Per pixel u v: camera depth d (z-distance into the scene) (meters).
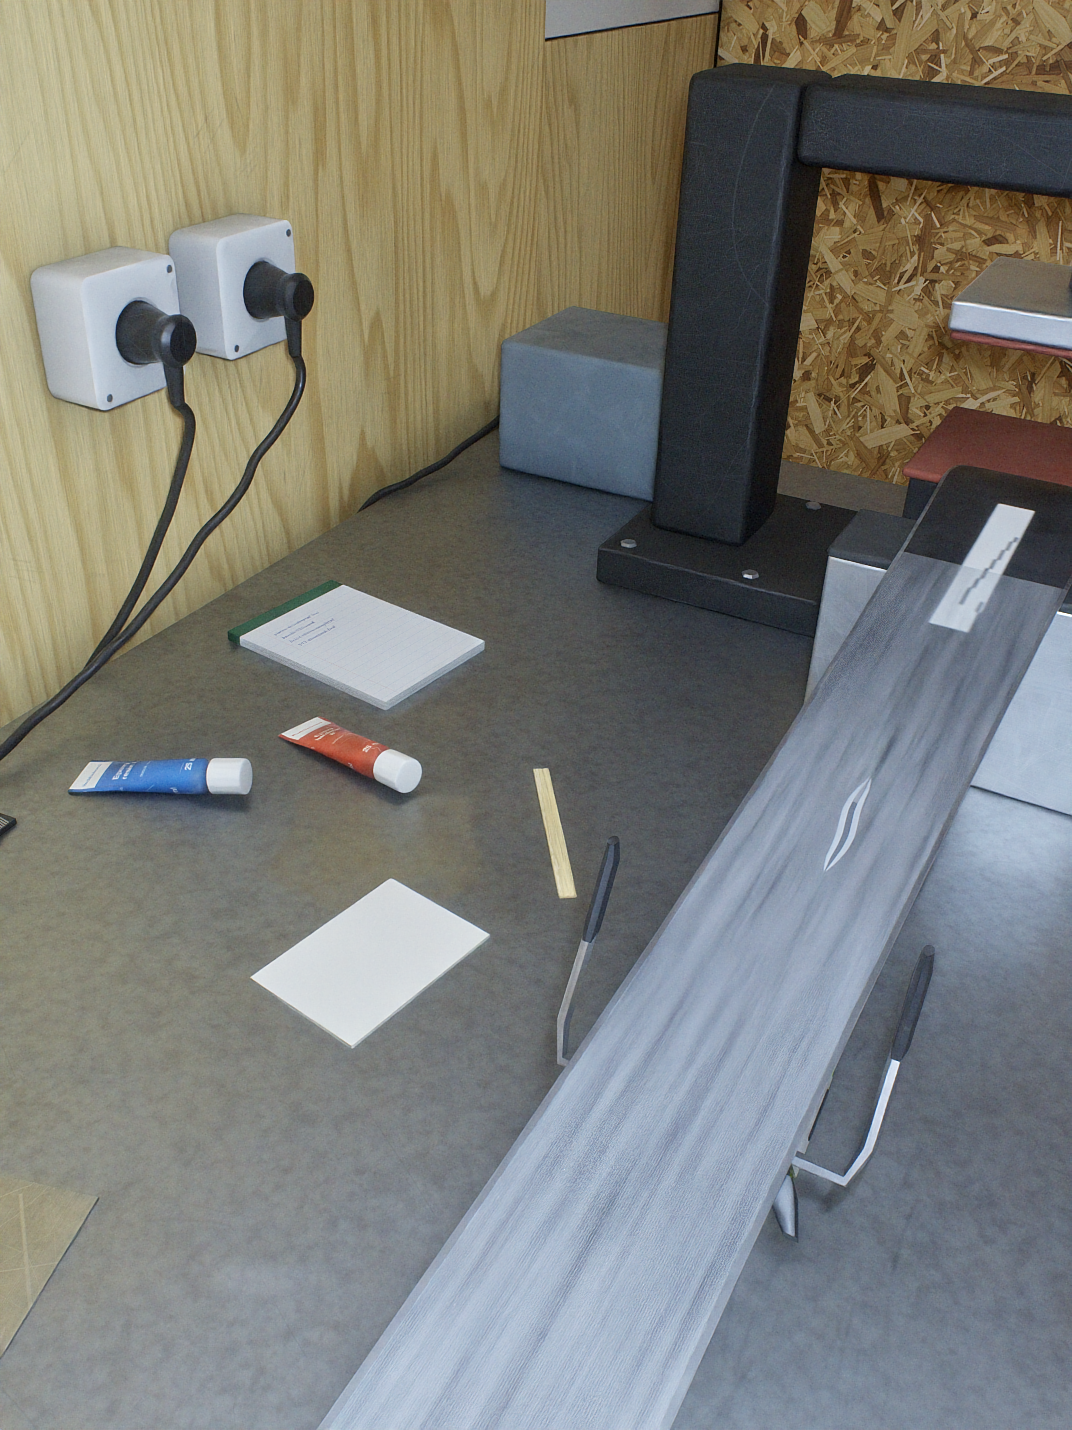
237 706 0.862
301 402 1.047
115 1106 0.582
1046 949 0.691
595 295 1.659
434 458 1.257
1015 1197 0.558
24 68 0.736
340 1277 0.515
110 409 0.866
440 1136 0.575
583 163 1.532
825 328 1.883
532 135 1.251
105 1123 0.574
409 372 1.176
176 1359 0.485
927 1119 0.592
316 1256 0.523
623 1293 0.354
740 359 0.946
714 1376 0.487
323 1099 0.590
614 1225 0.372
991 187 0.821
